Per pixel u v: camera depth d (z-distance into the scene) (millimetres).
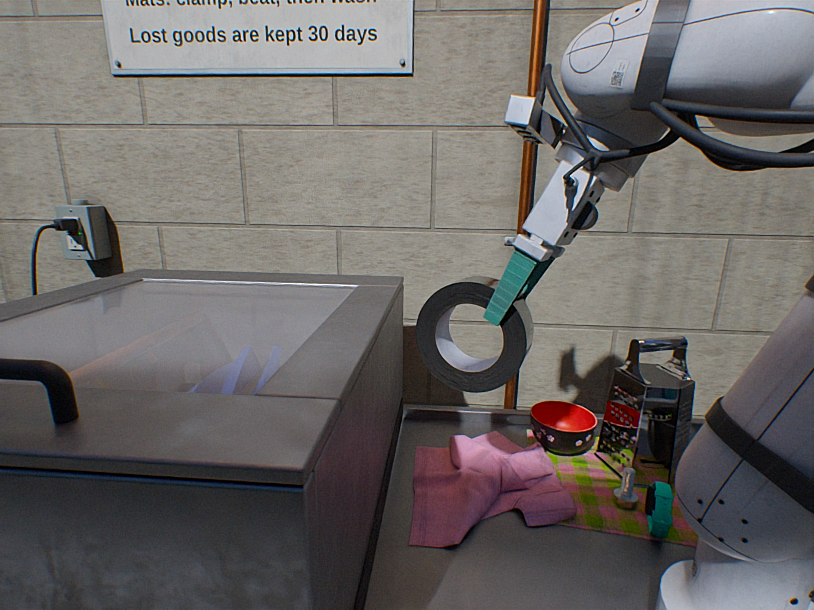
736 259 912
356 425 409
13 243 1027
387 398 640
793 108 295
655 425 664
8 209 1006
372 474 519
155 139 941
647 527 603
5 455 268
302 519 263
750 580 351
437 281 972
